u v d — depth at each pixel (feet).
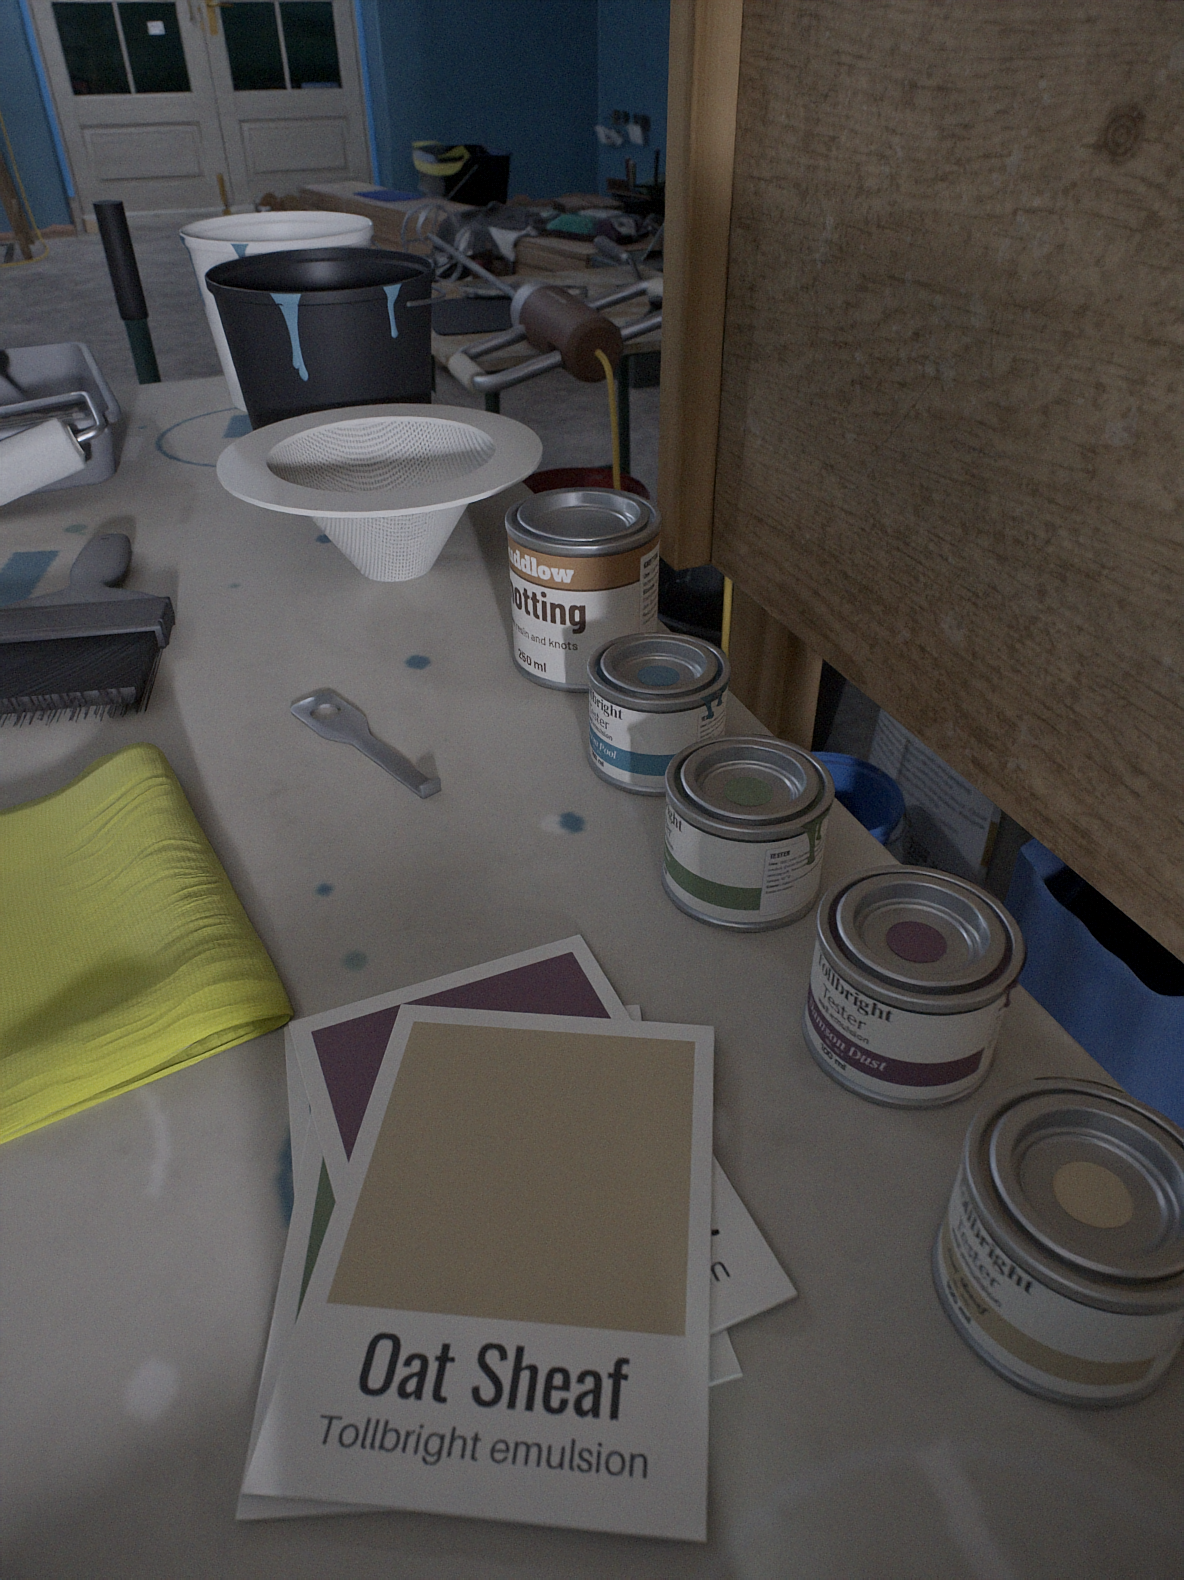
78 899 1.346
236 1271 0.971
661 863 1.430
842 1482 0.830
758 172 2.211
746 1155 1.067
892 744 5.074
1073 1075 1.144
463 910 1.357
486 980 1.238
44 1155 1.070
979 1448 0.849
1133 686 1.605
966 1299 0.900
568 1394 0.864
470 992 1.223
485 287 6.538
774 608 2.551
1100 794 1.715
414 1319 0.914
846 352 2.071
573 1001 1.211
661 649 1.599
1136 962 3.864
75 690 1.723
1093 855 1.759
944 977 1.037
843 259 2.016
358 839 1.474
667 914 1.349
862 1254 0.982
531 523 1.696
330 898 1.377
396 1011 1.201
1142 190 1.408
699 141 2.231
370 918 1.346
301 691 1.793
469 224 13.507
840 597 2.280
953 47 1.652
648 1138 1.059
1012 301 1.656
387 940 1.314
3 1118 1.079
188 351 13.243
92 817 1.447
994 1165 0.871
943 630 1.987
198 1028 1.149
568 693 1.784
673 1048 1.150
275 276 2.586
